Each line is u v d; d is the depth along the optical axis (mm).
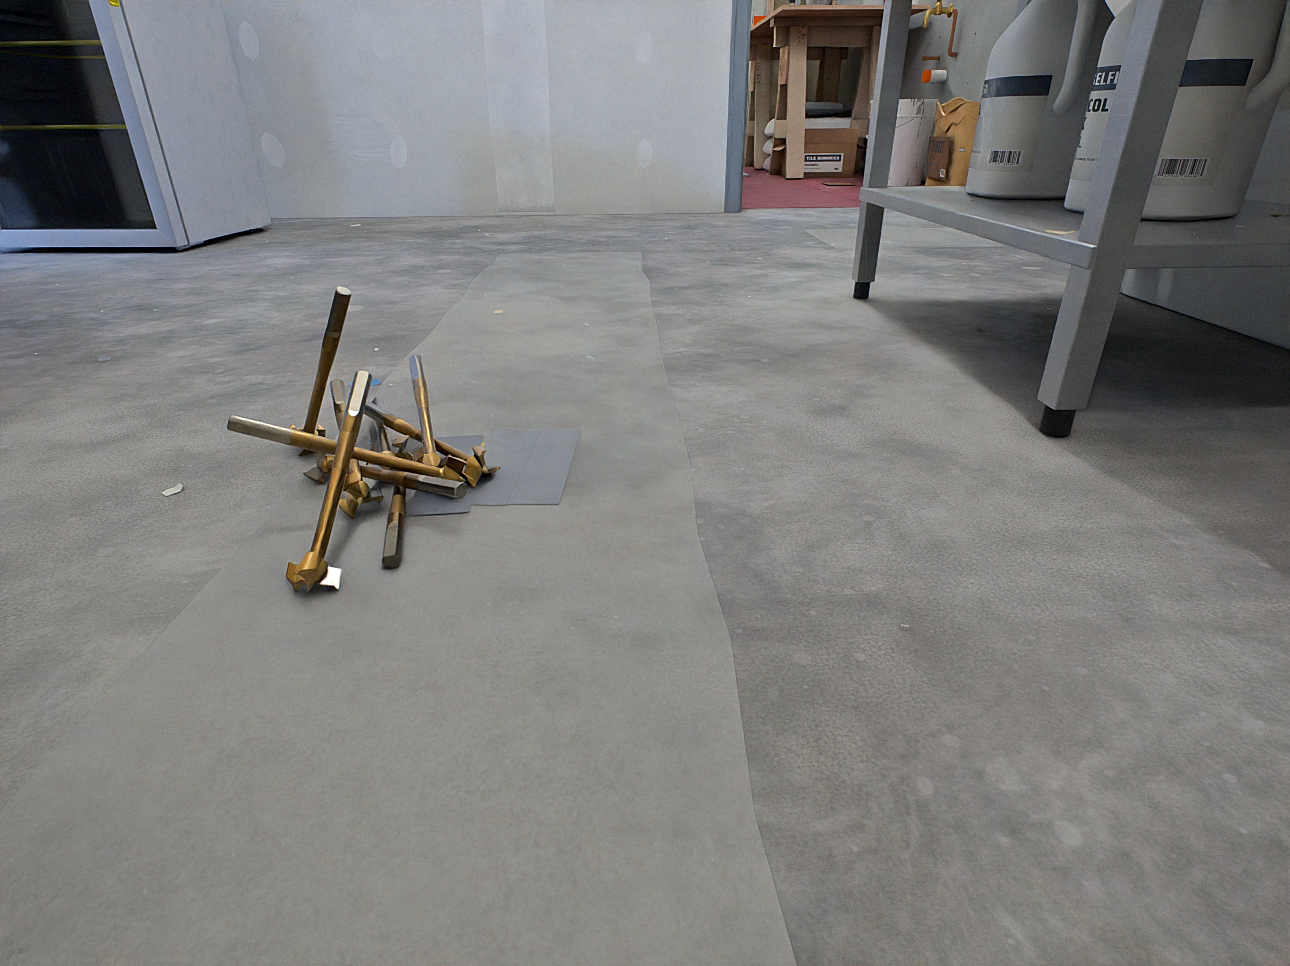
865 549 520
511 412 772
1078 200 820
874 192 1128
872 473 632
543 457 665
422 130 2341
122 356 974
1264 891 287
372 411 680
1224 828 313
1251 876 293
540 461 657
